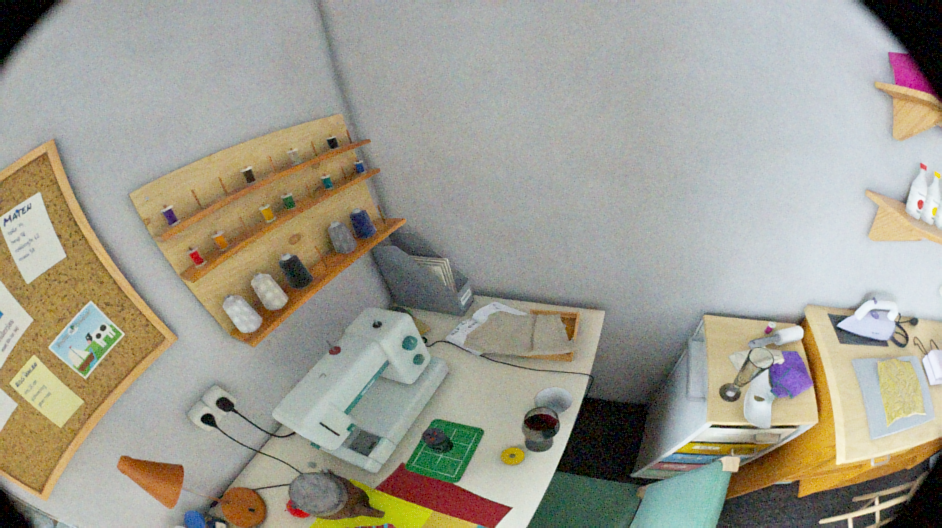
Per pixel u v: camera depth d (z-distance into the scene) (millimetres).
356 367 604
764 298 714
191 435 507
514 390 797
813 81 266
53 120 163
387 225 971
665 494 458
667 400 963
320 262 833
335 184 812
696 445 639
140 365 411
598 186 741
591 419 1329
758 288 707
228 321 615
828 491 422
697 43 370
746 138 476
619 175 696
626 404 1354
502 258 1033
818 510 366
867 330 415
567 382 787
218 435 577
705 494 329
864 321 424
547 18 464
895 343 333
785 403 475
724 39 327
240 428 642
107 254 348
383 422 685
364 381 622
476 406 771
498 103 678
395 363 703
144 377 429
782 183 493
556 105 630
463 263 1114
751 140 472
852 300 523
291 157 651
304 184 750
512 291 1121
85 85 186
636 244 808
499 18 498
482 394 802
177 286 509
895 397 214
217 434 575
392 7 530
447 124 768
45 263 230
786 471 418
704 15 302
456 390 826
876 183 301
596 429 1274
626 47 455
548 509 660
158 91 341
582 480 722
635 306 955
